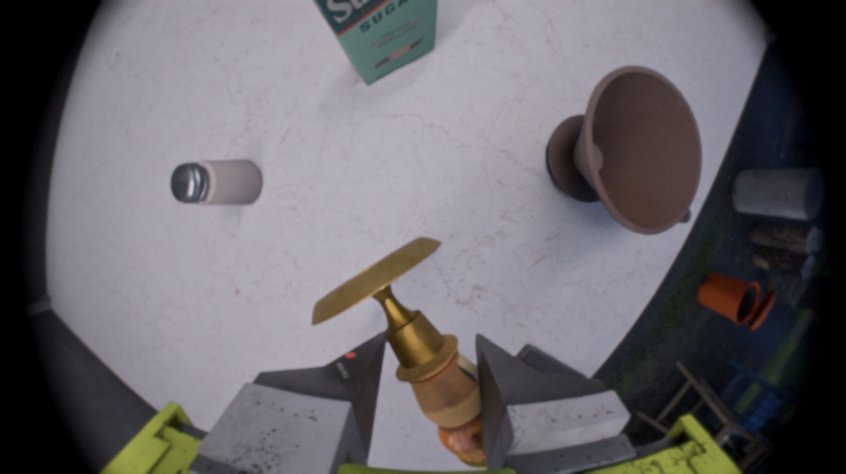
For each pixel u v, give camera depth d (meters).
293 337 0.327
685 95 0.259
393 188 0.290
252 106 0.265
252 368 0.340
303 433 0.055
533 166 0.285
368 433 0.084
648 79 0.150
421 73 0.263
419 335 0.112
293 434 0.054
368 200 0.292
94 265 0.304
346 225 0.297
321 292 0.313
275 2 0.234
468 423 0.110
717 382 1.480
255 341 0.329
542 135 0.278
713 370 1.441
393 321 0.115
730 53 0.239
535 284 0.314
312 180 0.286
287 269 0.307
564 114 0.272
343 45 0.171
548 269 0.310
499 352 0.105
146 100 0.251
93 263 0.304
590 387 0.072
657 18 0.236
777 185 0.832
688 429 0.053
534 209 0.295
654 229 0.170
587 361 0.342
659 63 0.251
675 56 0.247
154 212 0.288
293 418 0.059
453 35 0.253
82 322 0.333
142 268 0.306
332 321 0.321
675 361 1.384
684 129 0.160
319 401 0.066
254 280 0.310
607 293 0.319
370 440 0.086
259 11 0.236
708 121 0.266
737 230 1.182
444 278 0.311
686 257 1.217
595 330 0.330
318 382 0.077
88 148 0.259
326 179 0.286
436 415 0.108
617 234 0.302
